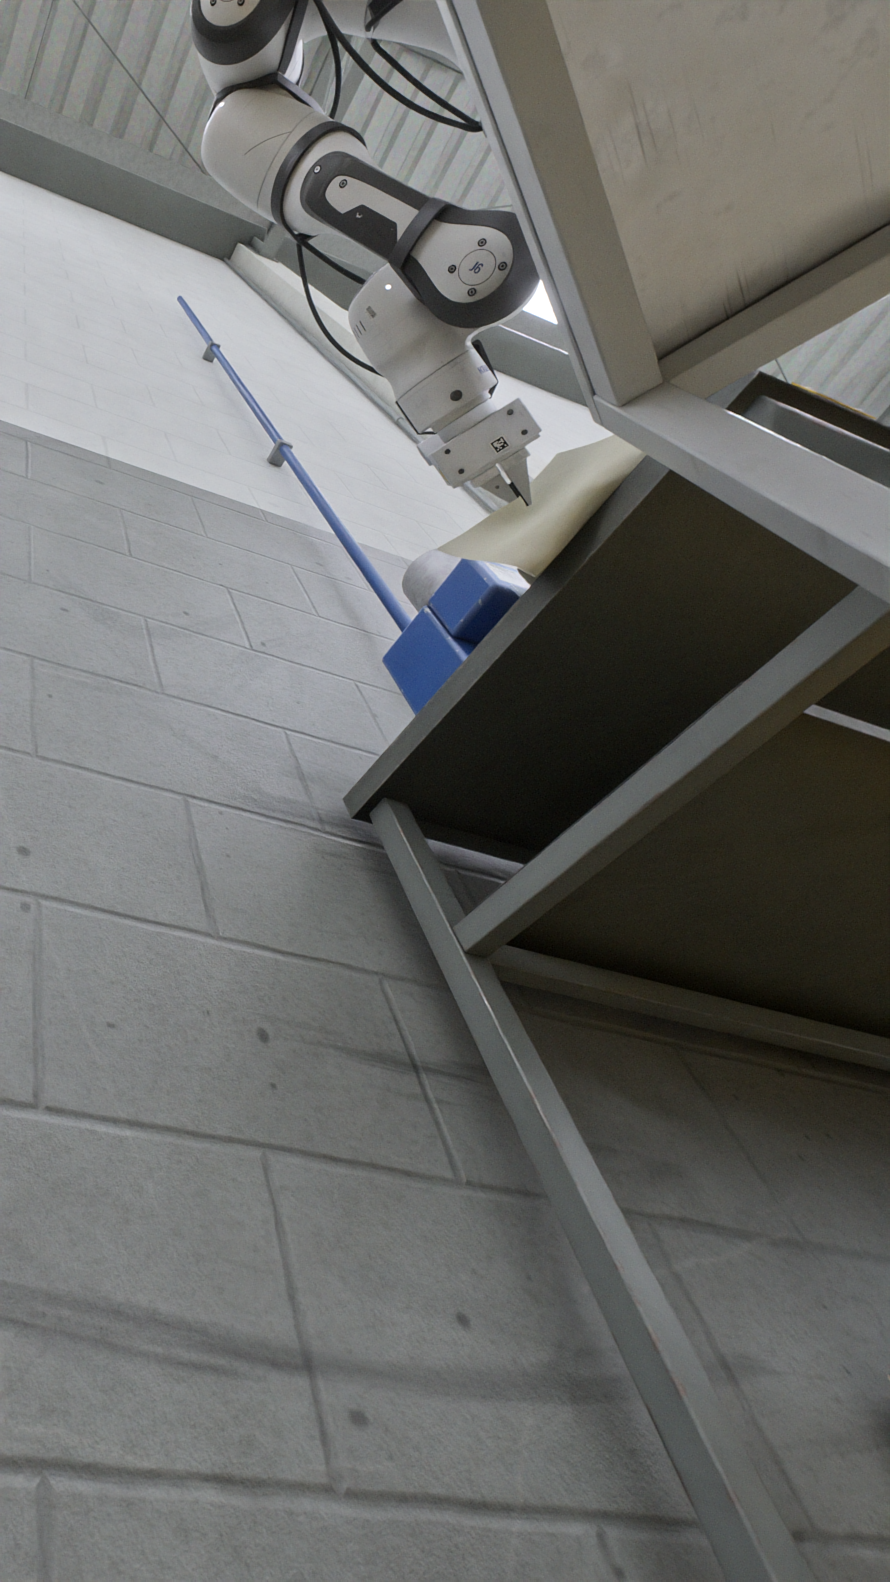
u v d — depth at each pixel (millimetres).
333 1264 600
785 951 889
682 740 660
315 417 2870
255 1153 647
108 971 736
